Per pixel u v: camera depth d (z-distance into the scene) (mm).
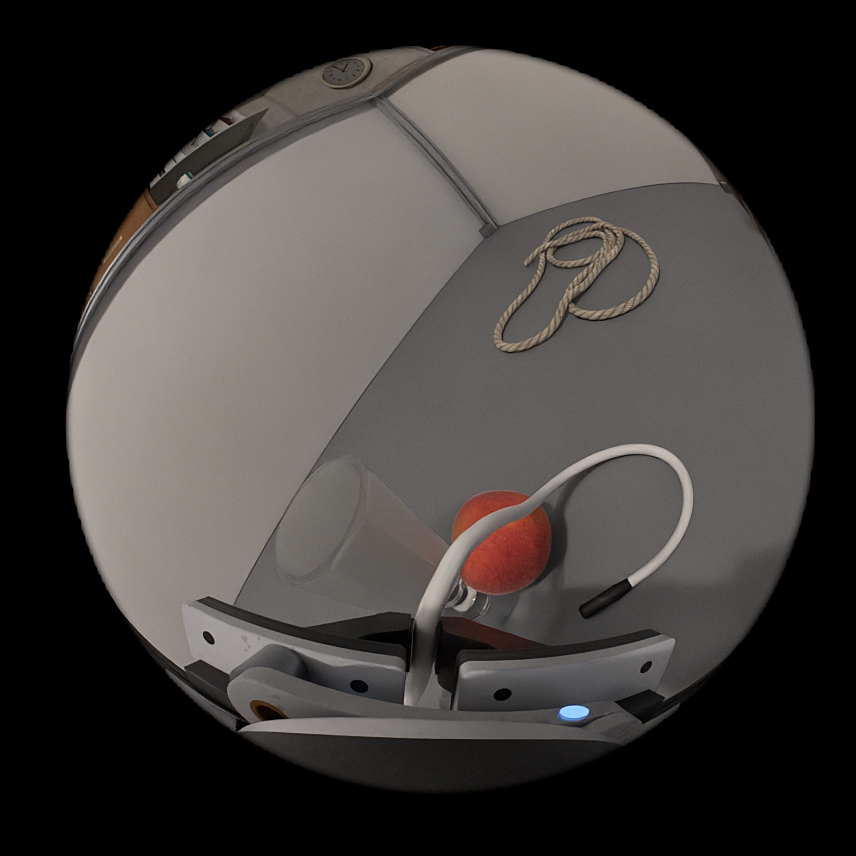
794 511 107
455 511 324
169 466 410
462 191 772
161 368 396
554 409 327
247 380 498
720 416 203
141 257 332
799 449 125
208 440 457
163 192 664
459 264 787
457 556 119
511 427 349
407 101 572
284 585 412
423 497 363
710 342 243
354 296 618
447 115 586
